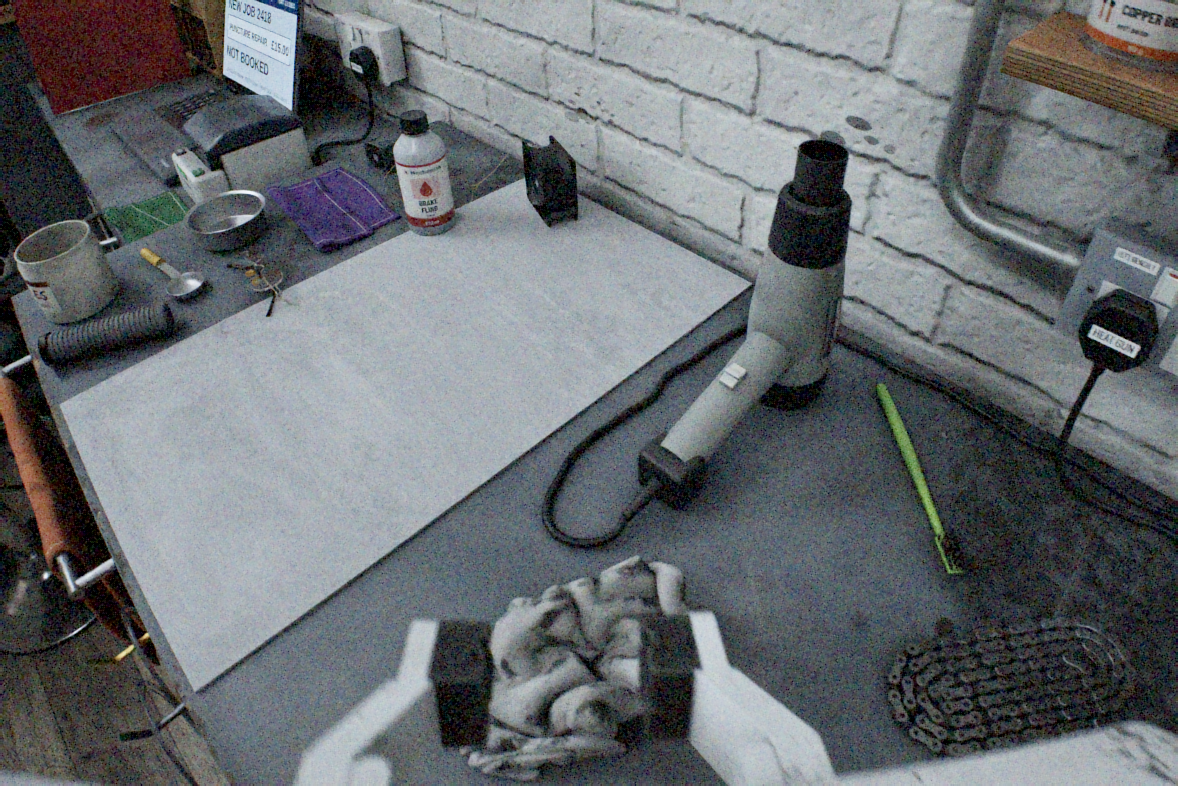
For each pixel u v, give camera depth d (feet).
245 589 1.490
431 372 2.072
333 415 1.922
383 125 3.832
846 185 2.078
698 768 1.258
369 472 1.774
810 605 1.534
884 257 2.103
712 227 2.552
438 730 0.380
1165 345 1.497
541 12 2.649
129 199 3.178
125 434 1.821
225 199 2.688
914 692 1.374
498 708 1.226
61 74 3.906
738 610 1.523
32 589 4.286
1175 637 1.442
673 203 2.635
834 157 1.675
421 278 2.436
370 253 2.549
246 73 3.933
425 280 2.427
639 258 2.564
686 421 1.747
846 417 1.989
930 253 1.987
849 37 1.849
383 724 0.336
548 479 1.794
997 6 1.479
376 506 1.693
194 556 1.544
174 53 4.304
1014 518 1.719
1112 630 1.467
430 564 1.586
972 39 1.543
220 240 2.501
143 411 1.893
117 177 3.355
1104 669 1.376
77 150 3.615
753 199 2.355
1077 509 1.737
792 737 0.343
